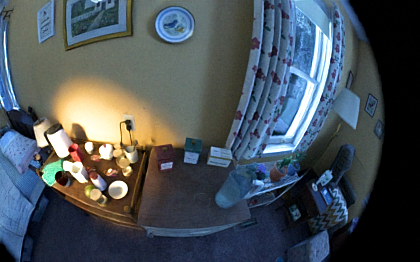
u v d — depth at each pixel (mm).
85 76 538
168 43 462
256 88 456
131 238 718
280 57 363
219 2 337
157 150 529
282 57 352
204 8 363
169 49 477
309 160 1013
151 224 333
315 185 475
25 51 354
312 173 1068
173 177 527
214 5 349
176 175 538
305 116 677
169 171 556
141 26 418
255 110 485
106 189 483
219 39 438
